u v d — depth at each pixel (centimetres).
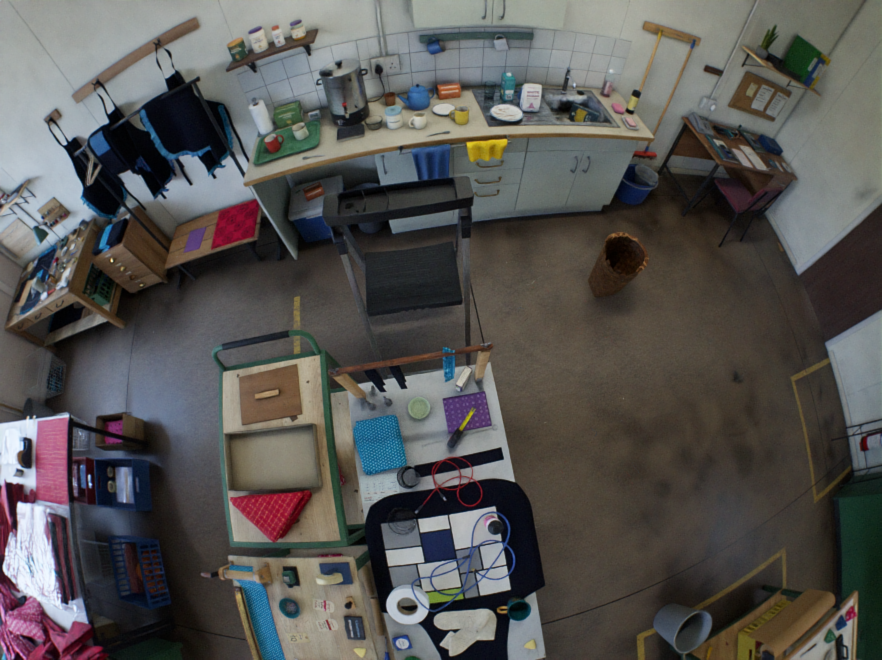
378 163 189.4
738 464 196.9
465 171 207.9
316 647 101.0
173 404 215.7
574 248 257.7
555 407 216.4
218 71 141.1
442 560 119.8
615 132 184.0
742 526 179.8
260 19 120.5
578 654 157.7
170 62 118.9
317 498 126.2
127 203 199.5
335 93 159.0
